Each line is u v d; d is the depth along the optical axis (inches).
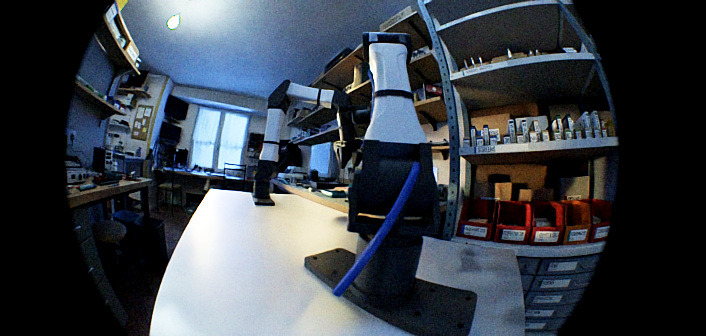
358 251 5.06
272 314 3.22
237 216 12.27
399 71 7.43
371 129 6.29
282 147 102.93
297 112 93.83
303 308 3.85
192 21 29.35
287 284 5.09
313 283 5.48
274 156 21.71
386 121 6.29
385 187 5.22
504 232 11.78
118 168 31.26
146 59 32.32
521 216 13.80
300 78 86.49
